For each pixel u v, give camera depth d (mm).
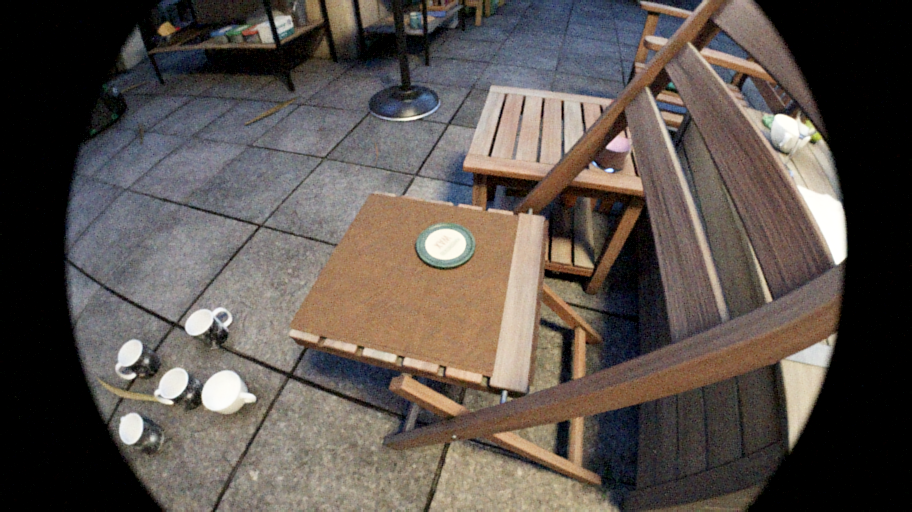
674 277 265
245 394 809
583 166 572
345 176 1491
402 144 1652
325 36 2365
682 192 298
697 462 489
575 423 739
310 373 909
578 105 990
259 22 2250
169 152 1681
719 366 200
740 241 534
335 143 1667
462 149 1620
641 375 236
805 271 168
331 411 843
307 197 1399
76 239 1260
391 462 767
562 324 1005
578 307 1049
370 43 2523
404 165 1537
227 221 1310
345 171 1515
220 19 2462
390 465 763
